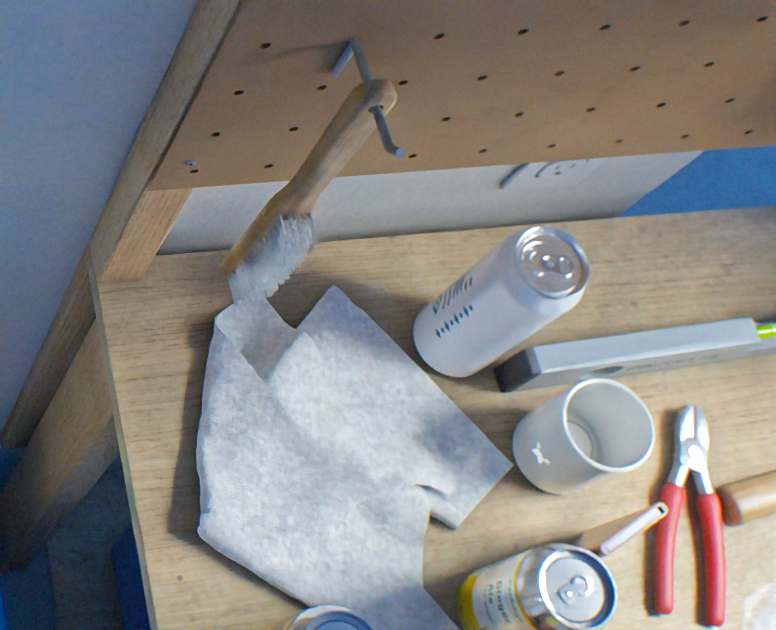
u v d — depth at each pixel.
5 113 0.836
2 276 1.102
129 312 1.031
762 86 0.856
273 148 0.836
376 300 1.065
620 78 0.814
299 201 0.805
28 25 0.742
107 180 0.953
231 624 0.949
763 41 0.794
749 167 2.279
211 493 0.964
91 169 0.932
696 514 1.032
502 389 1.044
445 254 1.091
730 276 1.121
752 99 0.873
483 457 1.023
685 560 1.016
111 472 1.728
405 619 0.962
